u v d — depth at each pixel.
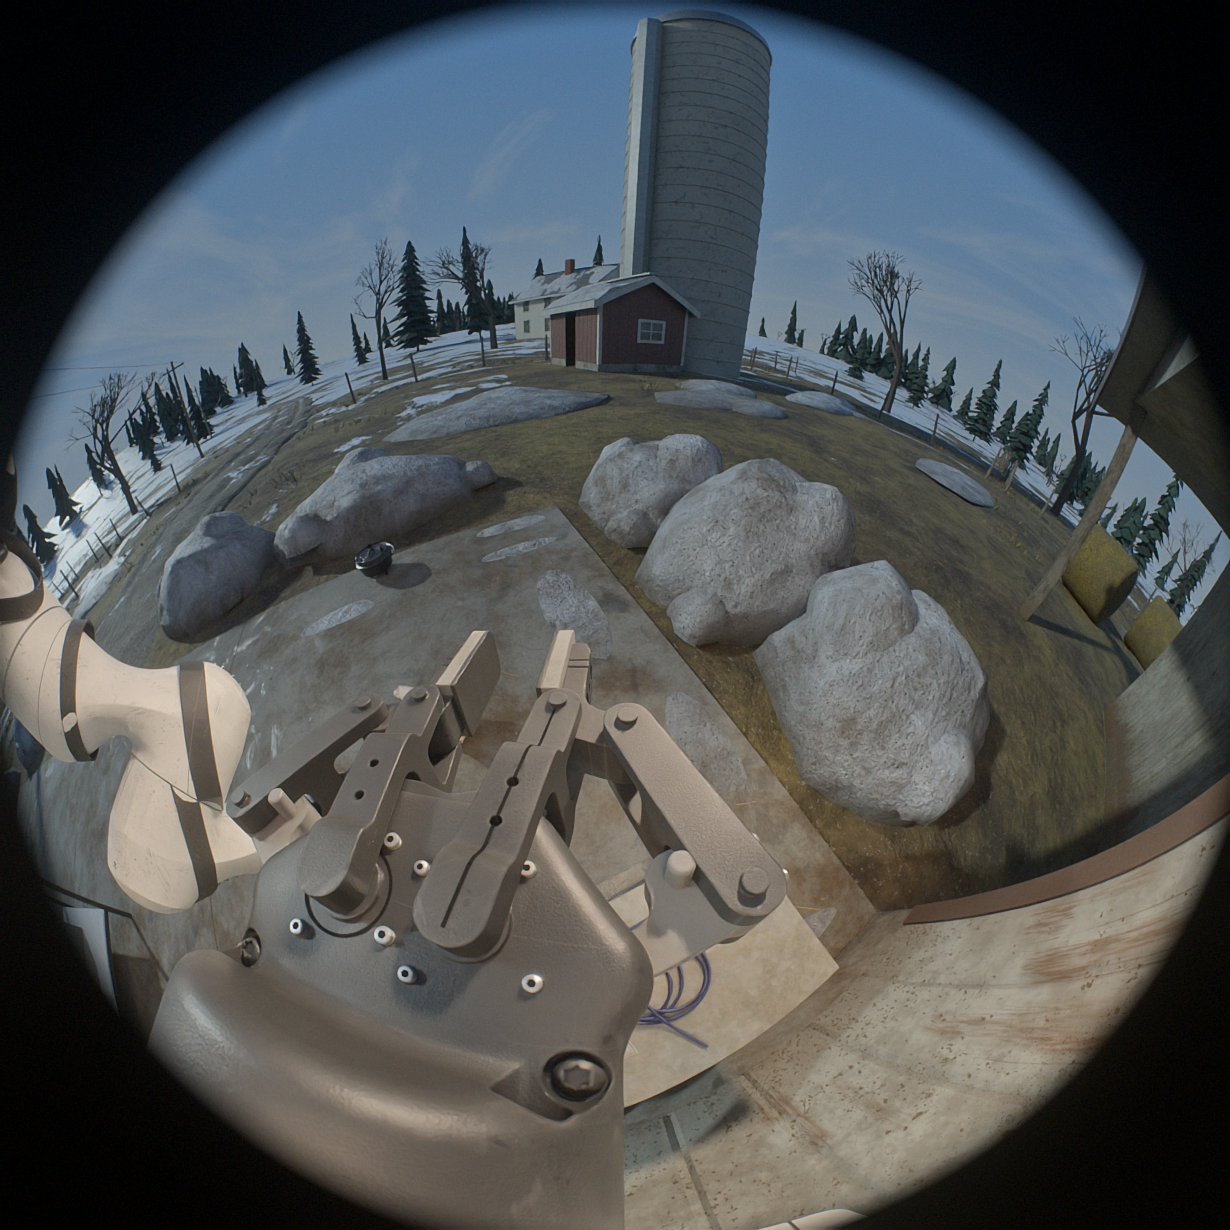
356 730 0.075
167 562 1.281
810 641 1.314
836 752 1.094
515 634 1.672
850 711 1.096
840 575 1.321
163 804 0.083
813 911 0.848
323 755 0.065
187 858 0.085
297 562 2.049
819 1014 0.469
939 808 0.819
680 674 1.553
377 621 1.685
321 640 1.561
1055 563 1.602
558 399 5.000
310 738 0.068
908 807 0.899
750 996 0.279
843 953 0.701
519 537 2.254
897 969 0.438
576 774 0.090
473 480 2.685
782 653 1.431
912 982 0.355
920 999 0.281
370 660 1.502
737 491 1.545
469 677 0.106
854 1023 0.351
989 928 0.300
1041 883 0.253
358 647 1.551
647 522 2.125
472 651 0.112
